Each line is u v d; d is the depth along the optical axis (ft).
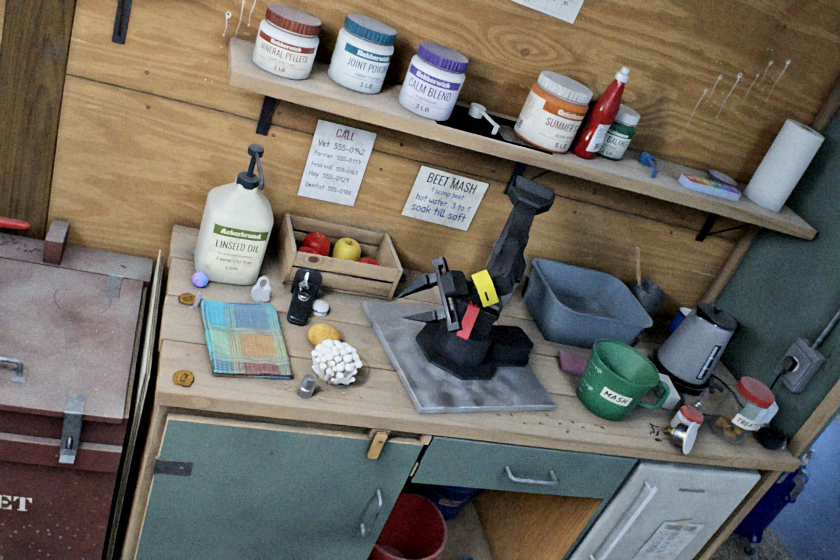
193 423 4.661
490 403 5.399
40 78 5.225
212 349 4.852
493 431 5.258
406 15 5.491
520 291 7.195
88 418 4.634
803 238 6.519
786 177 6.347
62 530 5.274
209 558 5.452
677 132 6.538
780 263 6.934
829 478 12.006
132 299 5.702
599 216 6.900
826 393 6.206
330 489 5.272
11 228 5.832
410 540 7.116
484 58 5.800
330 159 6.018
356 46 5.059
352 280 5.995
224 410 4.649
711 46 6.116
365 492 5.365
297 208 6.234
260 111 5.693
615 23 5.842
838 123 6.532
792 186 6.408
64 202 5.802
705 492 6.314
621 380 5.580
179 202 5.995
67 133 5.496
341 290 6.030
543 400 5.666
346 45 5.090
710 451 5.970
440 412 5.185
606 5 5.743
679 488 6.195
